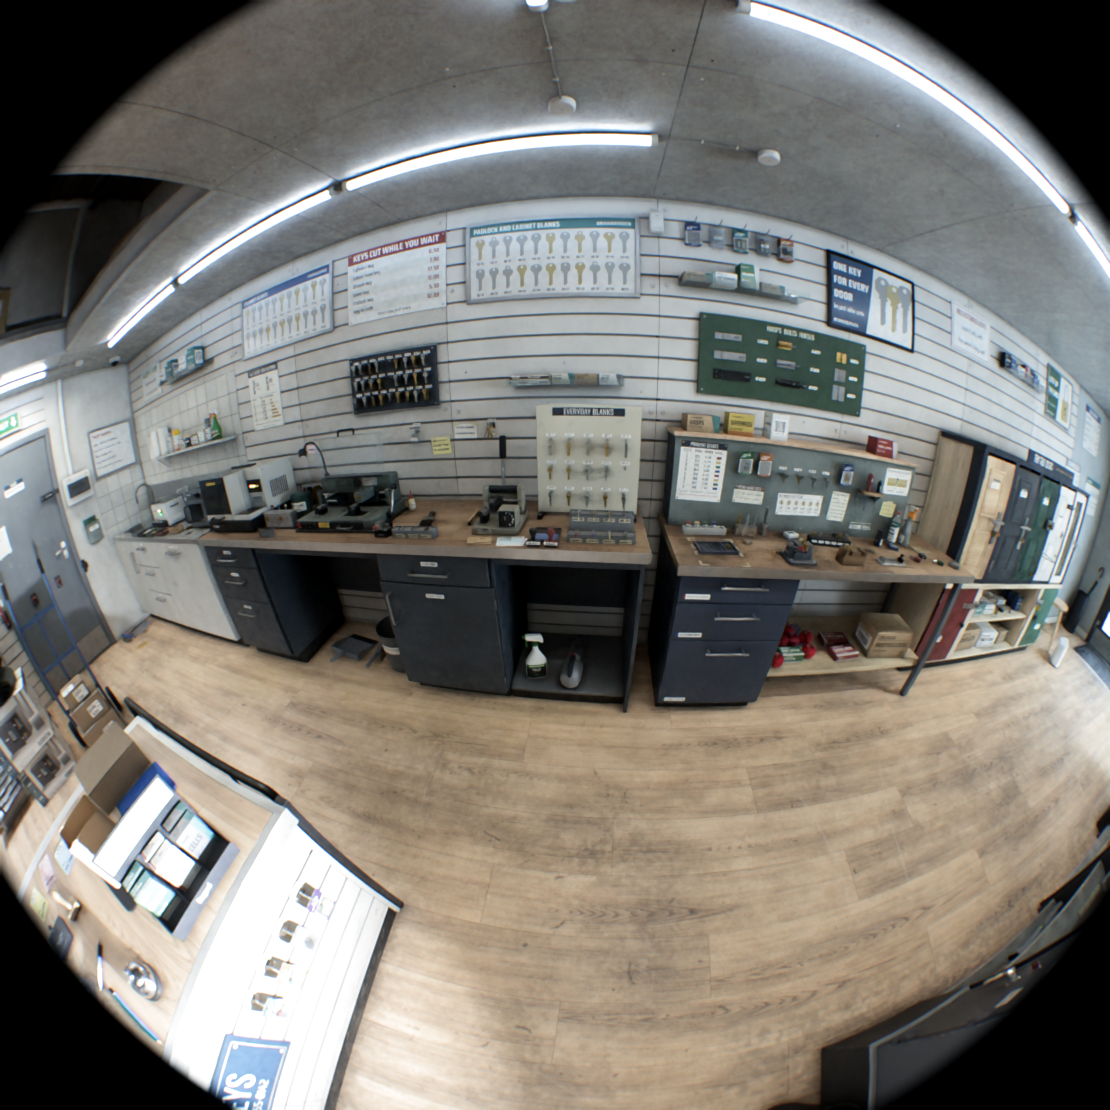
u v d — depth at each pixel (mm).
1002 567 1317
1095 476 1023
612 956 750
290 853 502
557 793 1362
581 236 1312
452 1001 576
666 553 1711
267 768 1285
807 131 470
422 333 1581
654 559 1994
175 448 1859
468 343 1593
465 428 1781
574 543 1419
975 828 721
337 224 1147
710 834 1142
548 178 1050
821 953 589
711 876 981
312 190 792
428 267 1420
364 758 1449
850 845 944
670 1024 497
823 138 471
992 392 1206
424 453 1860
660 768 1454
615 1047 441
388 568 1504
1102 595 1096
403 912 850
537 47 314
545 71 413
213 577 1781
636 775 1430
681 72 372
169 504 1860
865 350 1332
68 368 886
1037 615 1401
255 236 955
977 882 491
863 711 1570
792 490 1551
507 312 1514
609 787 1383
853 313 1268
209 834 366
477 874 1026
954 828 786
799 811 1154
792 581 1347
